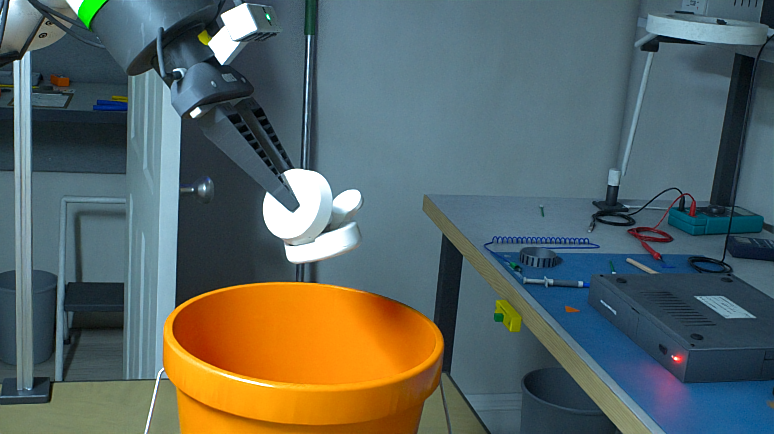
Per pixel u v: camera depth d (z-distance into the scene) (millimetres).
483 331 3093
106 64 3478
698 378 1426
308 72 2708
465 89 2873
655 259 1960
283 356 1137
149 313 2230
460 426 1453
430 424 1451
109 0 898
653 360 1492
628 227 2166
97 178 3595
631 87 2950
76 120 3034
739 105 2331
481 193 2969
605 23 2906
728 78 2470
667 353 1461
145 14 896
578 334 1564
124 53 913
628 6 2907
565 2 2865
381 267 2967
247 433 916
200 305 1064
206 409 932
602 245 2026
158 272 2049
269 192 924
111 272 3696
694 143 2614
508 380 3157
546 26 2872
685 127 2658
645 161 2861
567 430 2699
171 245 2041
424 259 2988
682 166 2668
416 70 2829
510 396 3168
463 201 2255
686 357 1415
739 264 1981
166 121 1971
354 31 2764
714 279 1711
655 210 2319
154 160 2093
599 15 2896
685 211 2185
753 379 1450
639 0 2909
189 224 2813
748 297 1638
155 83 2099
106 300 3310
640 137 2892
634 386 1401
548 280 1760
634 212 2229
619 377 1425
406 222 2945
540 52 2890
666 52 2760
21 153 1340
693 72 2625
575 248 1990
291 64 2752
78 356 3497
